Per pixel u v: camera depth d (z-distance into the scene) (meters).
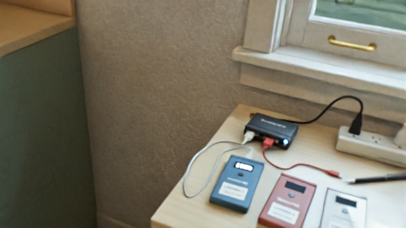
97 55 1.143
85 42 1.140
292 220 0.615
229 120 0.892
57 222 1.281
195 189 0.687
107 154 1.325
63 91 1.140
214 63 0.986
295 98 0.934
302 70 0.848
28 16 1.080
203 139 1.114
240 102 1.005
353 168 0.763
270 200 0.651
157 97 1.117
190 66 1.021
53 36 1.045
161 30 1.010
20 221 1.114
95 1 1.058
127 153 1.279
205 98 1.047
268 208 0.635
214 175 0.723
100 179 1.404
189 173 0.724
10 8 1.133
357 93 0.851
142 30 1.035
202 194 0.677
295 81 0.900
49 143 1.143
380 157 0.778
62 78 1.122
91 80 1.200
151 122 1.171
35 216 1.170
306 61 0.867
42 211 1.194
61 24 1.060
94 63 1.162
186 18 0.963
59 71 1.103
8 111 0.969
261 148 0.804
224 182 0.684
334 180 0.729
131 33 1.055
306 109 0.935
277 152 0.795
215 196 0.652
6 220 1.062
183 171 1.206
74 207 1.350
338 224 0.612
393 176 0.733
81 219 1.412
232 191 0.665
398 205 0.680
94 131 1.300
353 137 0.797
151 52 1.055
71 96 1.180
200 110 1.072
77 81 1.188
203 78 1.021
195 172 0.727
